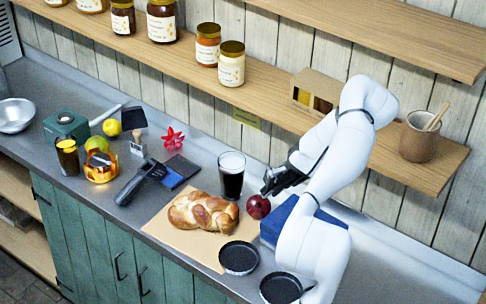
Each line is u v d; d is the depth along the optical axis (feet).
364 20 4.466
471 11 4.426
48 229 7.649
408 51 4.159
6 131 7.138
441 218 5.599
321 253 3.098
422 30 4.376
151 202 6.514
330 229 3.169
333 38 5.281
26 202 8.244
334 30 4.407
